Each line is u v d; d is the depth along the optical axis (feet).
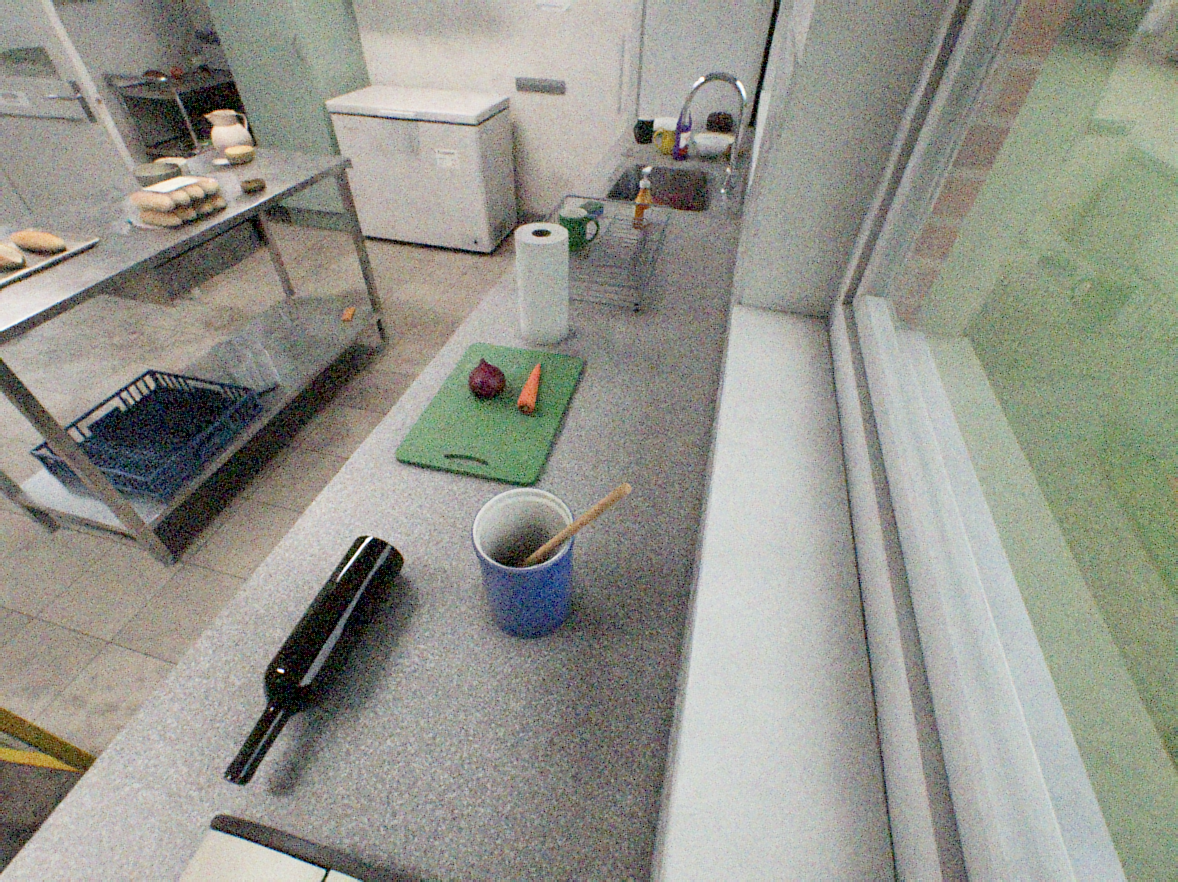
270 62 10.538
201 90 11.120
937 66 2.185
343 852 1.738
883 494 1.905
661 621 2.347
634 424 3.304
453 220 11.507
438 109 10.180
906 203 2.419
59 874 1.687
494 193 11.415
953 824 1.190
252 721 2.023
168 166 6.335
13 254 4.745
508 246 12.366
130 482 5.949
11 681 5.039
